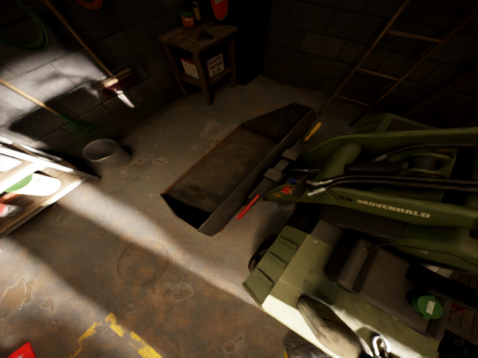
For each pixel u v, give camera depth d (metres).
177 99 1.973
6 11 0.802
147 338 1.001
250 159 1.532
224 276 1.143
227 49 1.724
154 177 1.500
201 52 1.316
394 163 0.488
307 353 0.911
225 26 1.446
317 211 0.771
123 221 1.322
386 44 1.355
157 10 1.263
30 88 1.026
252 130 1.691
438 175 0.394
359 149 0.655
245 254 1.204
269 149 1.581
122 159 1.467
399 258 0.513
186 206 1.334
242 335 1.002
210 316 1.045
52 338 1.005
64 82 1.127
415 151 0.540
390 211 0.454
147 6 1.201
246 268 1.164
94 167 1.555
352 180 0.463
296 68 1.909
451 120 1.601
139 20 1.218
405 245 0.470
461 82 1.305
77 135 1.408
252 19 1.429
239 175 1.457
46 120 1.186
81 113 1.323
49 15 0.904
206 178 1.447
